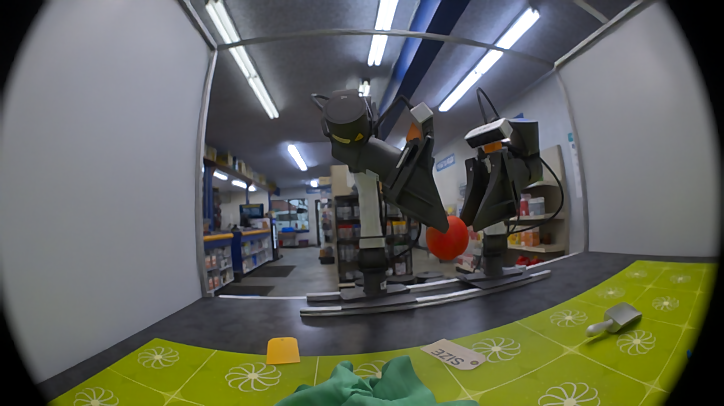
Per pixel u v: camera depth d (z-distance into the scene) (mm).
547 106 2560
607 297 368
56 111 180
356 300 671
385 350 426
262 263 6404
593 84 715
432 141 318
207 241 3484
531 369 258
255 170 7687
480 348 370
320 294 776
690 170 233
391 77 2839
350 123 313
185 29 592
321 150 6111
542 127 2743
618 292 360
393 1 1518
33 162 138
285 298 809
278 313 651
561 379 203
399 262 4205
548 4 1247
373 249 692
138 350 310
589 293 436
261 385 303
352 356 409
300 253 9449
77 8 126
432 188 328
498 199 351
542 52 1989
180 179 688
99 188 334
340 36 2080
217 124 3790
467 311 563
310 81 2900
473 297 659
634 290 320
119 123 386
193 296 695
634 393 78
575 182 2241
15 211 93
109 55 294
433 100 3577
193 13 585
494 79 2800
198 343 414
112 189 378
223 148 5112
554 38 1682
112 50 298
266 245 7164
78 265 250
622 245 639
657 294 230
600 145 758
